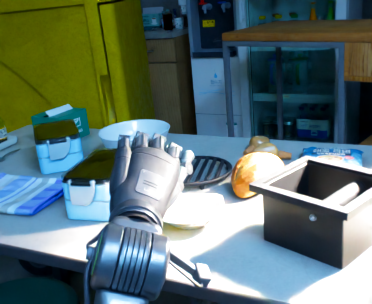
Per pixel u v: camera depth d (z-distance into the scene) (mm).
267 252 857
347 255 789
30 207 1088
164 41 3433
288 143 1395
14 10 1866
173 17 3749
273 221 867
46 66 1945
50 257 914
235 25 3186
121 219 568
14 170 1375
